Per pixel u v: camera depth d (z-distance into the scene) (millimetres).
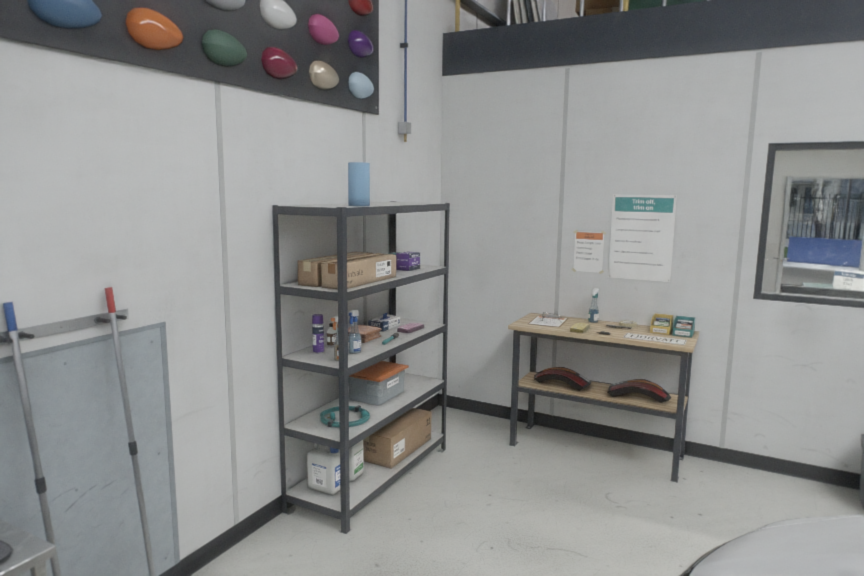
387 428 3819
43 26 2051
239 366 3032
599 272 4326
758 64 3696
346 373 3075
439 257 4924
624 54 4047
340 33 3491
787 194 7271
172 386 2679
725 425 4069
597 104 4179
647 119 4040
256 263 3076
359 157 3803
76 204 2226
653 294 4176
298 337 3422
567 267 4437
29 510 2166
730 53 3764
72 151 2197
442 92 4718
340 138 3612
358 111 3751
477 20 5181
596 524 3326
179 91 2580
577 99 4238
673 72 3927
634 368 4307
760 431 3974
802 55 3587
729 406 4043
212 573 2869
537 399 4693
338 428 3310
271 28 3000
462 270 4847
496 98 4517
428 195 4664
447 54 4648
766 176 3776
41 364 2160
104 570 2454
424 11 4370
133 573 2578
